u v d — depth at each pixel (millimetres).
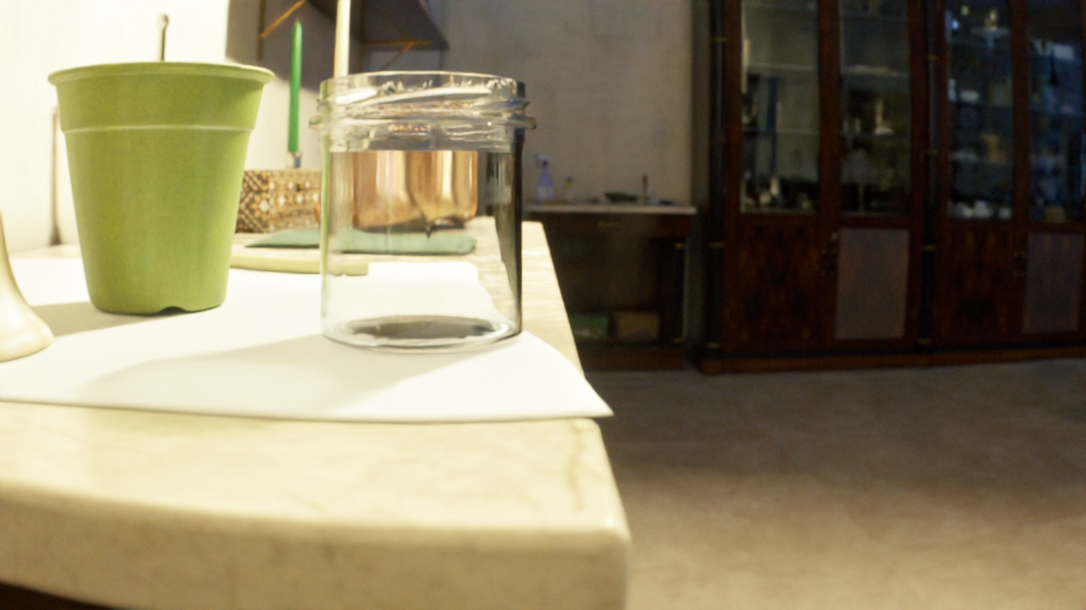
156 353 275
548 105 4527
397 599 147
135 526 144
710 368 4144
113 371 243
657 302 4613
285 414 210
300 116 1708
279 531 146
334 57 1995
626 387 3915
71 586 145
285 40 1559
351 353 291
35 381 221
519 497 163
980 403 3459
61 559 144
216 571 145
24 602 165
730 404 3604
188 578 145
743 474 2712
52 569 144
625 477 2703
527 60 4499
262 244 701
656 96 4544
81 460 163
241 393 228
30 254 621
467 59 4486
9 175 640
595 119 4543
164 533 144
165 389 226
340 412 215
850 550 2067
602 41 4505
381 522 149
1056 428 2990
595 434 208
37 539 144
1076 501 2211
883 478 2603
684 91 4547
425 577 147
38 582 145
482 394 239
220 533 145
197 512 146
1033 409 3297
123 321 333
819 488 2549
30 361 247
